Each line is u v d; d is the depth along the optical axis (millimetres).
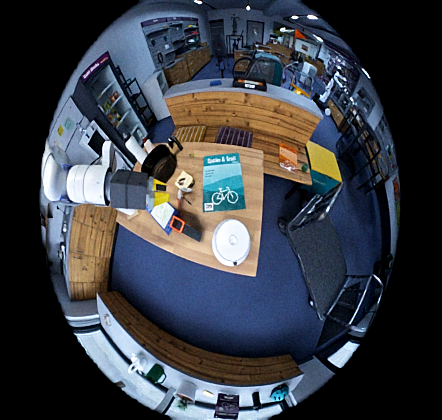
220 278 1035
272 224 1154
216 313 915
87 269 596
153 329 730
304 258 747
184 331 849
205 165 565
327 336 494
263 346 715
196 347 721
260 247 1094
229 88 684
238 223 226
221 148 598
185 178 509
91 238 743
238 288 986
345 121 1229
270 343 715
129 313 728
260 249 1088
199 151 606
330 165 838
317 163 857
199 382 329
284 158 880
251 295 947
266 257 1054
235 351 733
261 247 1093
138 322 697
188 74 2480
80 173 85
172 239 466
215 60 3677
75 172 76
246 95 712
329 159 864
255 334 788
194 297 985
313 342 553
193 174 560
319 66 2223
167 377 321
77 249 485
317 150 910
